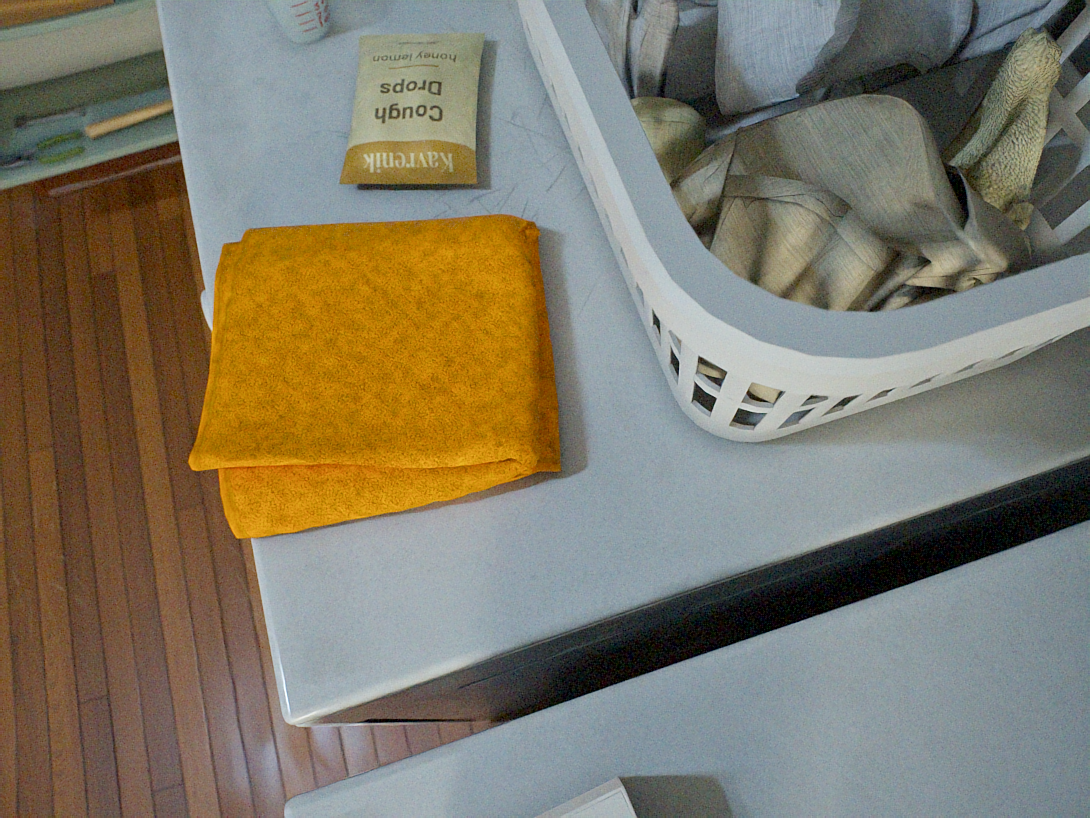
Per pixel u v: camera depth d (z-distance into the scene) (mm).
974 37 516
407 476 517
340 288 565
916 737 471
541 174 637
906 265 388
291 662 500
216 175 646
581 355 574
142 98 1594
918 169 419
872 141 448
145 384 1674
